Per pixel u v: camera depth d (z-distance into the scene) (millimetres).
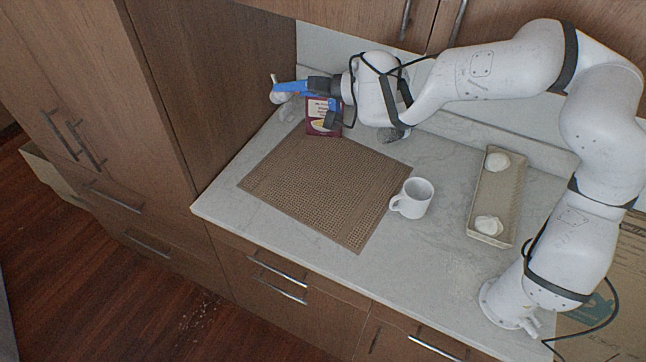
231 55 977
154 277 1872
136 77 758
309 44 1272
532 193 1132
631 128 455
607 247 539
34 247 1952
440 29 705
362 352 1361
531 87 508
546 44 501
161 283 1854
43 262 1901
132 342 1676
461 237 1023
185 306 1786
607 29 590
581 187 564
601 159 488
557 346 1633
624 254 1223
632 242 1186
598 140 470
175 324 1732
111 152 1096
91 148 1145
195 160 1003
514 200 1097
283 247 983
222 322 1745
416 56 1120
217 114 1017
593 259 538
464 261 977
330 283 1051
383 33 762
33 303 1770
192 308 1781
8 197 2144
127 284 1844
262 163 1163
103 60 768
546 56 493
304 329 1489
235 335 1711
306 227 1025
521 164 1180
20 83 1039
